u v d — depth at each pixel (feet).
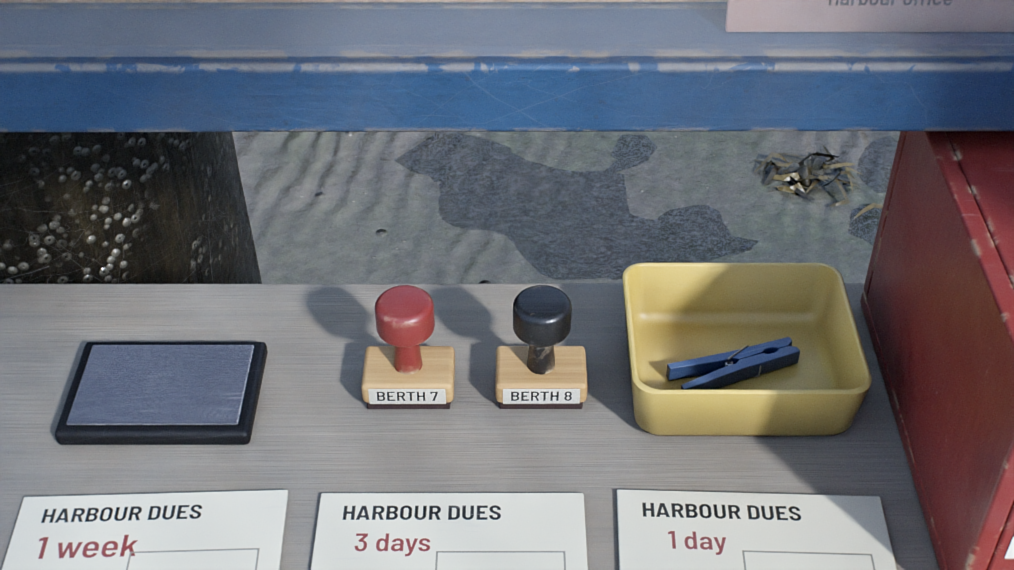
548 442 2.230
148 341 2.416
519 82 1.948
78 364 2.330
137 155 3.558
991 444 1.806
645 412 2.185
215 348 2.346
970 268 1.888
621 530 2.079
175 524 2.088
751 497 2.128
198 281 3.987
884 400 2.303
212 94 1.961
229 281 4.187
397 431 2.249
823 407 2.165
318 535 2.072
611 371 2.357
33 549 2.052
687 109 1.980
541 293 2.194
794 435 2.230
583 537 2.068
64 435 2.205
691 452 2.213
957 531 1.944
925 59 1.941
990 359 1.810
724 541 2.062
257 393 2.285
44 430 2.252
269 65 1.933
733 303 2.424
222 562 2.033
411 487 2.157
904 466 2.190
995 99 1.968
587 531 2.090
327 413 2.281
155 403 2.245
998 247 1.875
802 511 2.107
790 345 2.354
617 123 1.996
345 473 2.180
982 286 1.840
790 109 1.980
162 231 3.746
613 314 2.470
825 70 1.935
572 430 2.251
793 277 2.390
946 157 2.036
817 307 2.421
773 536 2.070
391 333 2.166
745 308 2.431
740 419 2.188
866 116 1.988
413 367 2.253
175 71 1.935
